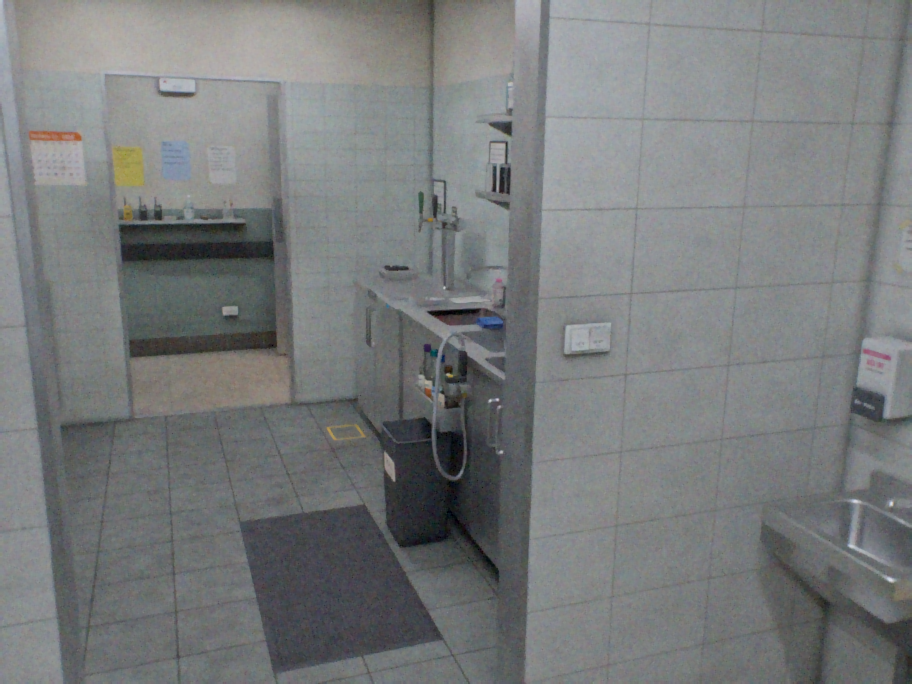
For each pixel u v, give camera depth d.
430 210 5.615
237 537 3.718
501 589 2.148
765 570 2.308
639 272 1.951
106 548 3.609
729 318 2.071
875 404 2.069
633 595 2.167
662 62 1.847
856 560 1.839
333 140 5.289
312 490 4.226
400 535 3.632
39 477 1.595
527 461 1.959
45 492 1.602
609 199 1.880
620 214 1.898
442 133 5.310
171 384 6.030
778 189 2.032
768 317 2.112
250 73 5.032
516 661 2.084
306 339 5.523
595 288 1.920
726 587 2.273
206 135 6.583
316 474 4.430
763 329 2.115
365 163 5.392
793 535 2.017
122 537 3.709
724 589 2.272
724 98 1.922
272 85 6.667
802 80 1.984
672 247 1.966
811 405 2.229
